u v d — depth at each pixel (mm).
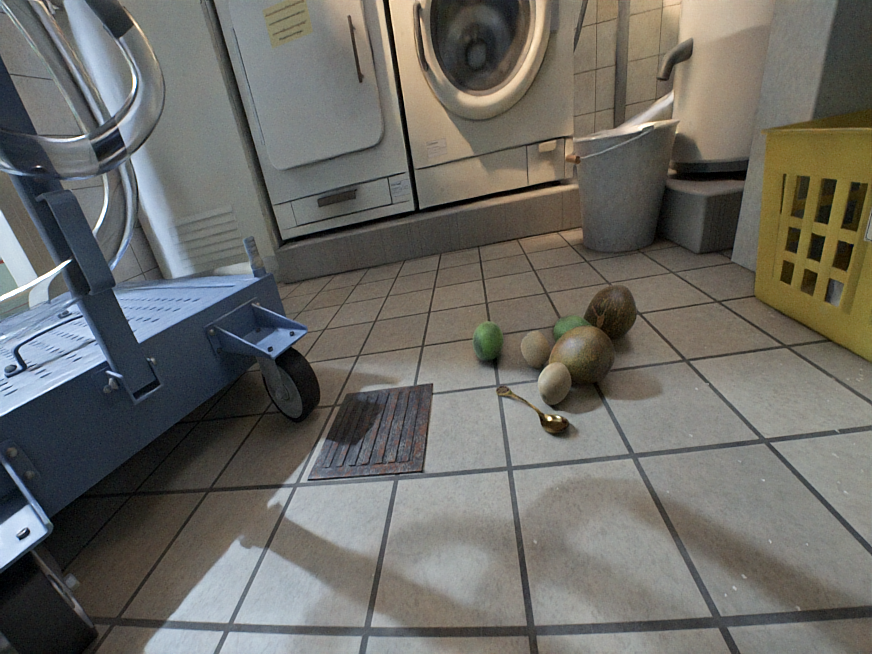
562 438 412
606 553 293
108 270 336
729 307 568
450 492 382
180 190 1262
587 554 296
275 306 622
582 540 307
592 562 289
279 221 1313
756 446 343
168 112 1158
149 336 443
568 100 1068
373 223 1319
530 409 466
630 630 244
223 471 487
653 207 835
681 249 821
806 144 435
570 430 420
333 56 1053
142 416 437
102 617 332
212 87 1116
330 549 352
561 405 460
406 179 1211
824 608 226
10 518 293
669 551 282
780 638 220
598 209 877
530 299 760
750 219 646
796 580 244
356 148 1153
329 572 331
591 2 1406
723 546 275
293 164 1191
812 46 490
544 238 1133
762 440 347
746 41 669
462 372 576
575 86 1530
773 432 352
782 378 411
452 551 325
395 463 431
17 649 247
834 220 414
